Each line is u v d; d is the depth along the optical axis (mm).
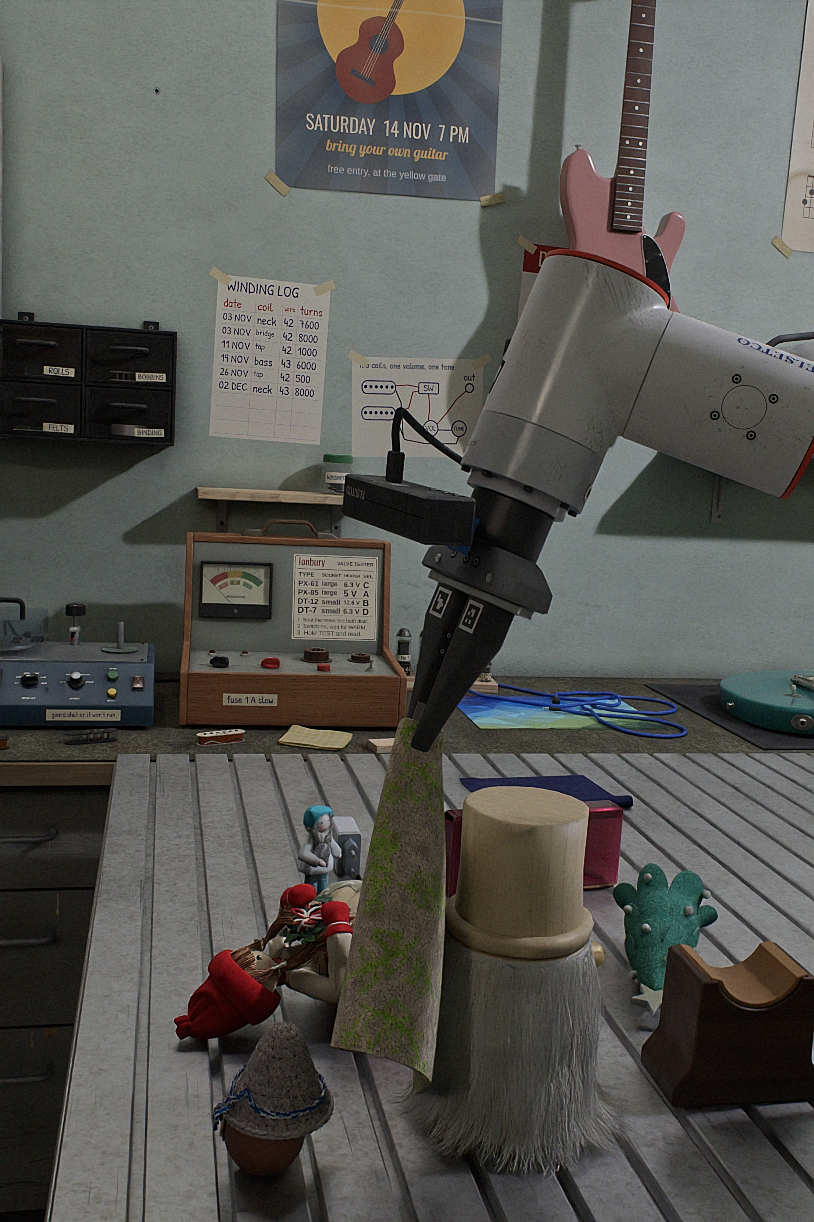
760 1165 757
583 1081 763
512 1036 742
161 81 2092
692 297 2358
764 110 2330
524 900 743
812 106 2348
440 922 708
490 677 2249
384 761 1647
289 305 2196
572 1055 756
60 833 1689
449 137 2210
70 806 1686
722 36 2290
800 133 2350
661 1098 831
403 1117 788
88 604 2205
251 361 2197
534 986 742
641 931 990
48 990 1720
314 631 2062
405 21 2161
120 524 2195
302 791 1485
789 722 1999
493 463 676
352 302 2220
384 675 1884
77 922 1714
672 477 2409
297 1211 688
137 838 1286
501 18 2195
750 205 2354
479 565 688
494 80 2210
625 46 2253
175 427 2188
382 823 697
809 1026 827
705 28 2280
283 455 2238
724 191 2338
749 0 2290
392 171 2197
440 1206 699
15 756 1643
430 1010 685
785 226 2375
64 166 2080
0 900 1686
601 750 1853
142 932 1078
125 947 1019
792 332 2415
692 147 2311
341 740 1792
